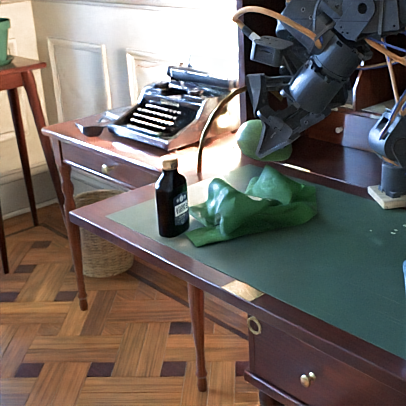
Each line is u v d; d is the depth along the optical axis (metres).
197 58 2.102
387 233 1.176
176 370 2.113
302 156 1.585
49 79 3.252
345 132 1.619
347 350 0.868
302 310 0.962
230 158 1.602
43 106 3.350
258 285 1.034
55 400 2.011
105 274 2.701
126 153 1.933
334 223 1.227
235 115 2.031
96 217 1.319
